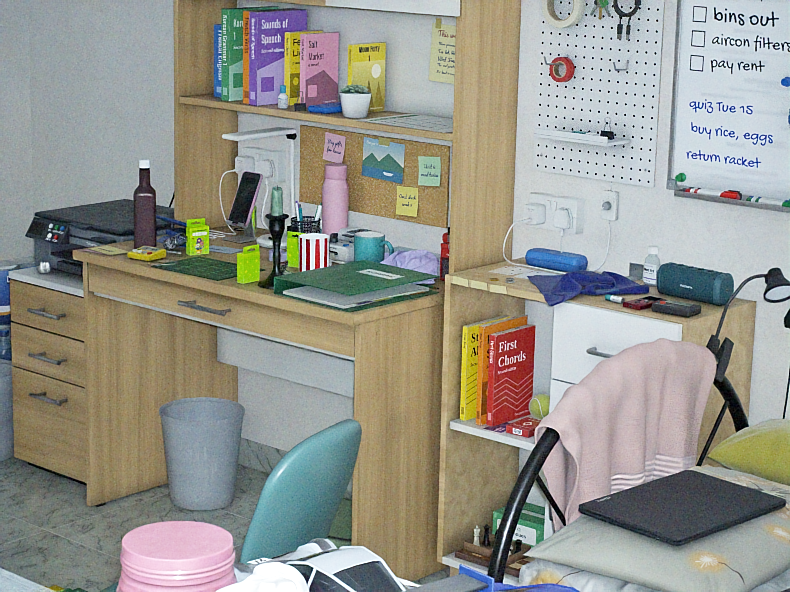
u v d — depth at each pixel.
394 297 4.386
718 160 4.198
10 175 5.881
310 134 5.046
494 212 4.561
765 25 4.062
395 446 4.425
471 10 4.361
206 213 5.209
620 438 3.687
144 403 5.145
